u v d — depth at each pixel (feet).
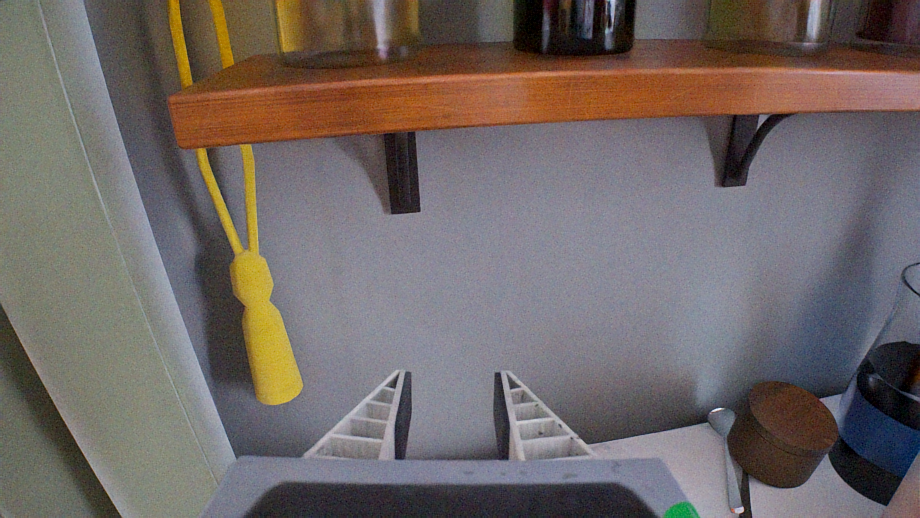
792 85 0.809
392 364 1.610
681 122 1.414
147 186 1.241
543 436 0.453
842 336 1.940
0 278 0.726
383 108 0.719
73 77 0.780
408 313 1.537
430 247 1.453
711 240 1.612
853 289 1.834
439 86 0.719
